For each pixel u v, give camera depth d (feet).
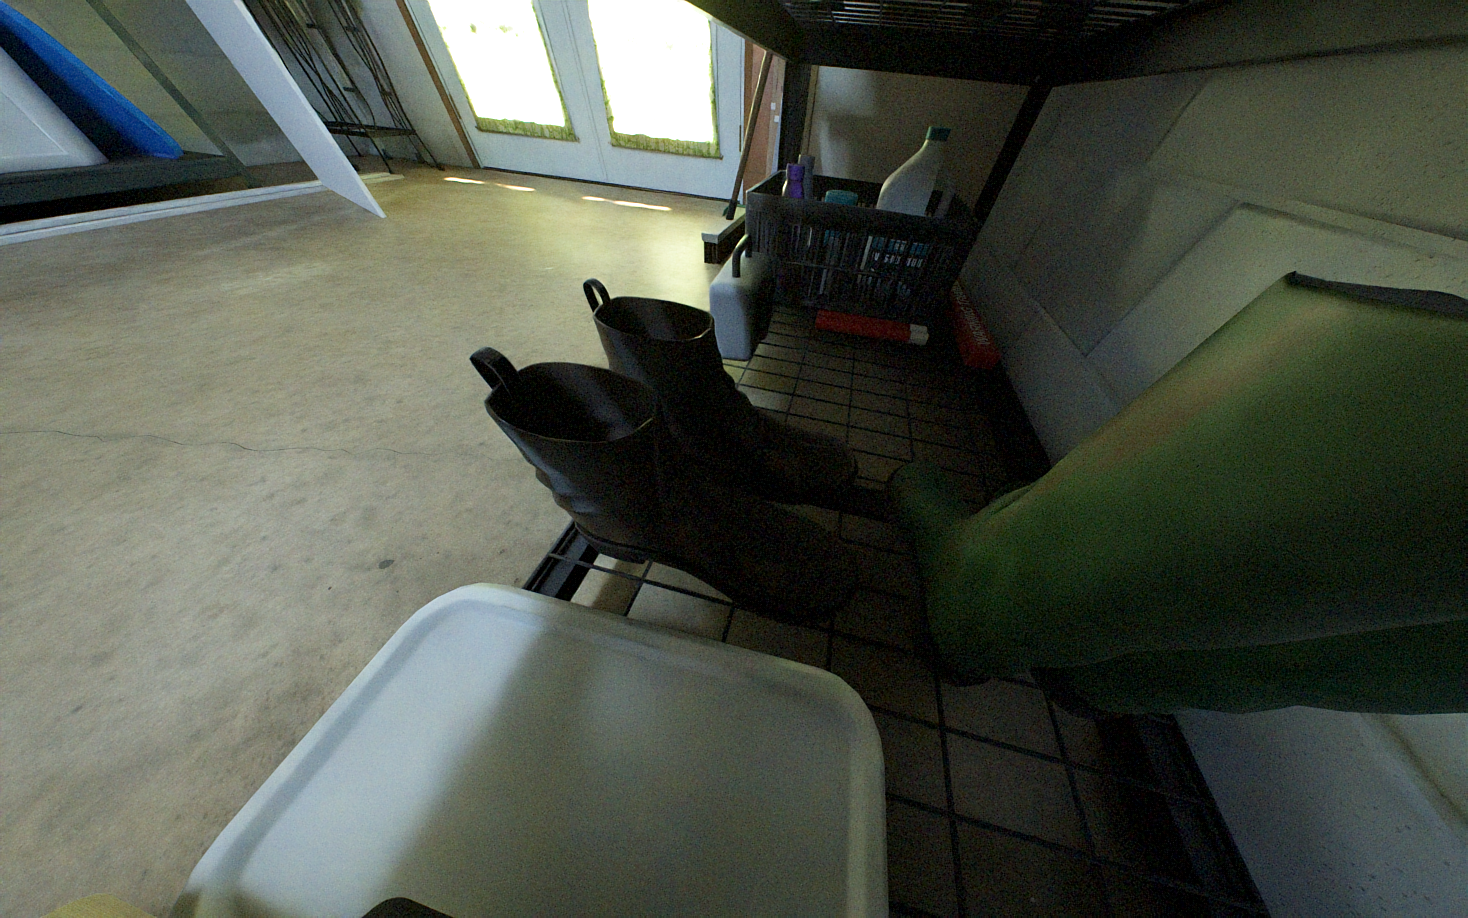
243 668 1.084
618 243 4.215
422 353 2.336
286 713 1.019
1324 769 0.697
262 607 1.207
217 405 1.861
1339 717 0.694
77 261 2.909
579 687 0.574
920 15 1.890
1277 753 0.763
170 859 0.815
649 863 0.449
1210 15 1.184
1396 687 0.408
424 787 0.480
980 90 2.548
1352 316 0.267
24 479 1.469
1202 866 0.712
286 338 2.341
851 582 0.912
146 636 1.119
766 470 1.147
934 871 0.906
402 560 1.361
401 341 2.417
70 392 1.845
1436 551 0.235
